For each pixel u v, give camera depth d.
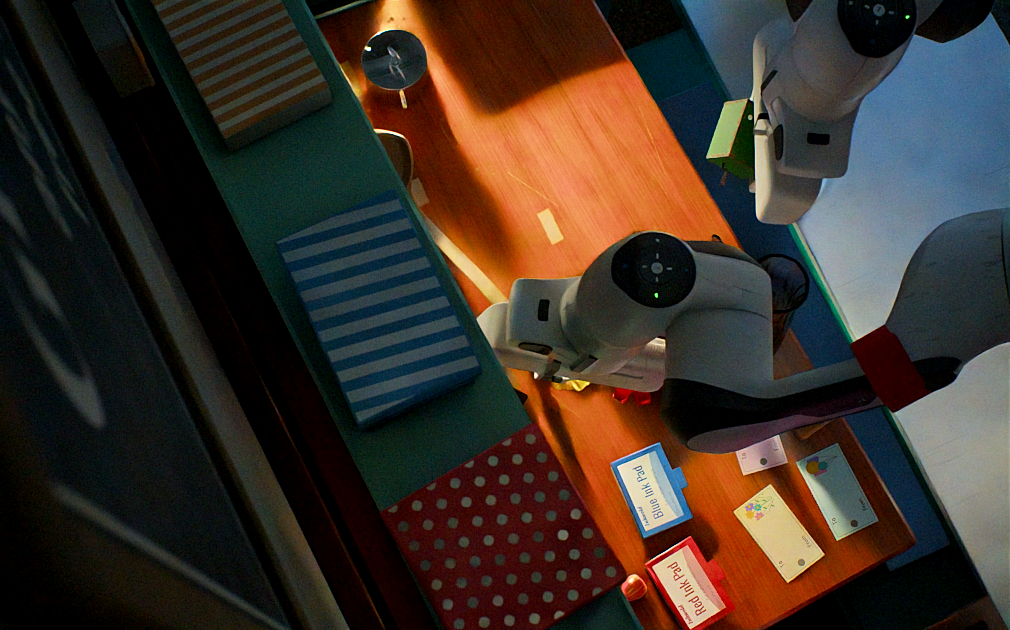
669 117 2.552
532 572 1.113
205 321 1.653
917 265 1.214
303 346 1.237
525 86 1.855
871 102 1.954
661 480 1.696
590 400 1.740
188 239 1.681
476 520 1.123
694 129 2.546
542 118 1.843
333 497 1.704
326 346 1.177
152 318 0.835
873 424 2.400
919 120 1.947
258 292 1.773
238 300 1.770
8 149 0.589
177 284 1.548
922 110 1.951
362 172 1.283
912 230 1.903
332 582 1.572
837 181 1.921
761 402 1.254
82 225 0.739
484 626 1.101
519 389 1.743
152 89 1.848
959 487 1.808
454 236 1.797
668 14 2.887
